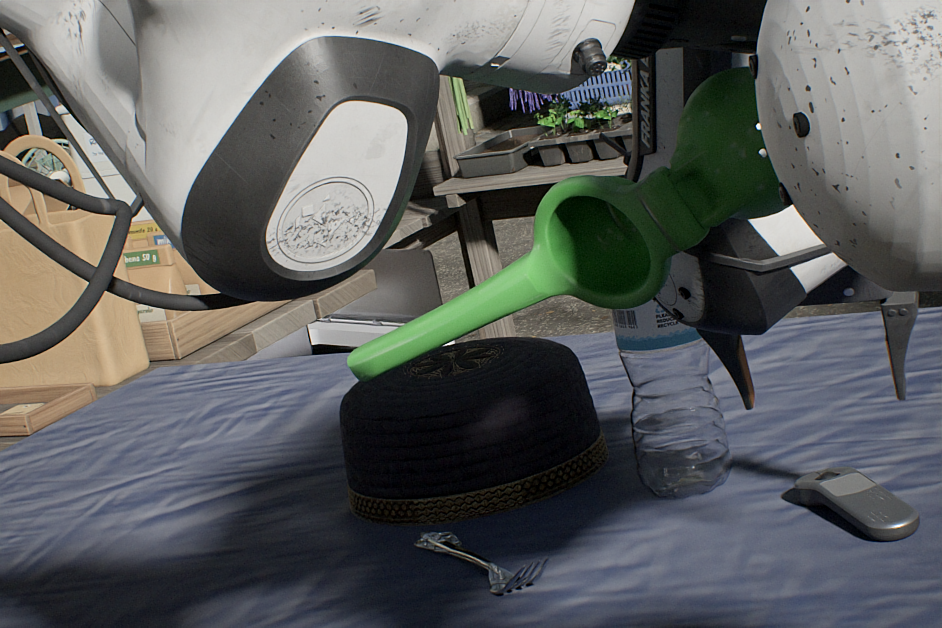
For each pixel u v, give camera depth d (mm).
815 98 583
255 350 3073
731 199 980
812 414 1728
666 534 1539
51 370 2978
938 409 1676
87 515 1870
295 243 870
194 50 836
